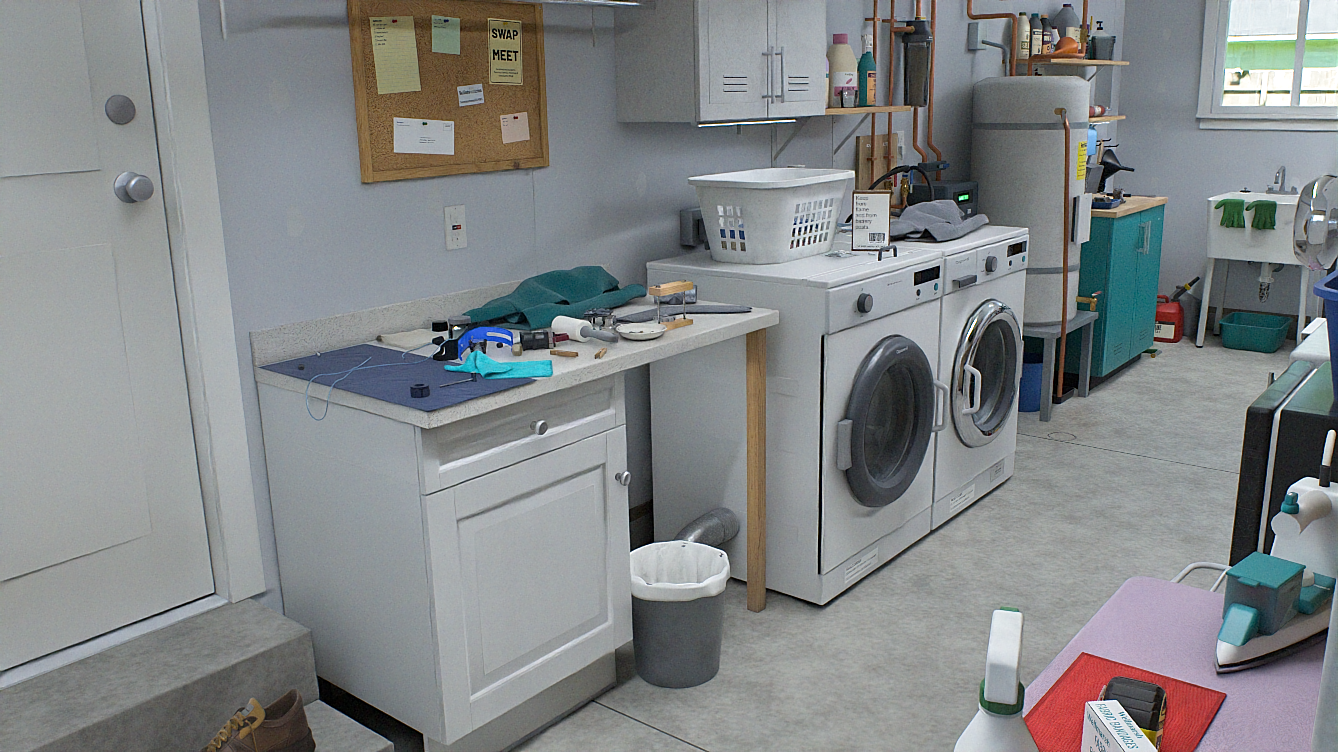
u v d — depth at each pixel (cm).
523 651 245.5
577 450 250.0
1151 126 674.3
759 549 316.6
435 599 223.0
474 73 286.3
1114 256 529.0
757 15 326.5
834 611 321.0
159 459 240.9
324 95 254.5
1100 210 525.6
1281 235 588.9
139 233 230.5
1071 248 495.3
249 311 247.5
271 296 251.3
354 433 229.1
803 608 323.3
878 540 342.1
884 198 344.3
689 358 333.1
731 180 351.0
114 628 237.9
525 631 245.1
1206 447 457.3
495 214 300.4
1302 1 612.2
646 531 369.3
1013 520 385.2
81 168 218.9
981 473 399.1
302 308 258.1
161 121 228.3
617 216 338.7
